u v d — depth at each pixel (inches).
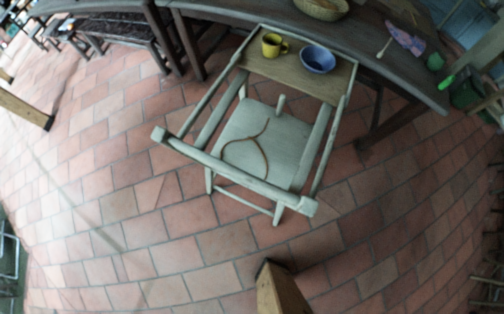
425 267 41.92
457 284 38.44
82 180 49.89
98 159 51.57
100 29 44.90
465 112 56.87
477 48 38.79
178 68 54.15
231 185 49.81
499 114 46.29
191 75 58.66
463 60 48.51
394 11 28.16
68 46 68.74
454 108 57.10
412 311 38.08
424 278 40.92
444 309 36.32
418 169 50.29
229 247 45.67
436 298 38.21
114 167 50.92
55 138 53.93
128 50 63.44
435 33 27.56
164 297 41.63
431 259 42.44
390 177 49.82
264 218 47.52
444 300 37.45
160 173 50.49
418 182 49.21
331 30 25.13
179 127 53.91
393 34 25.68
